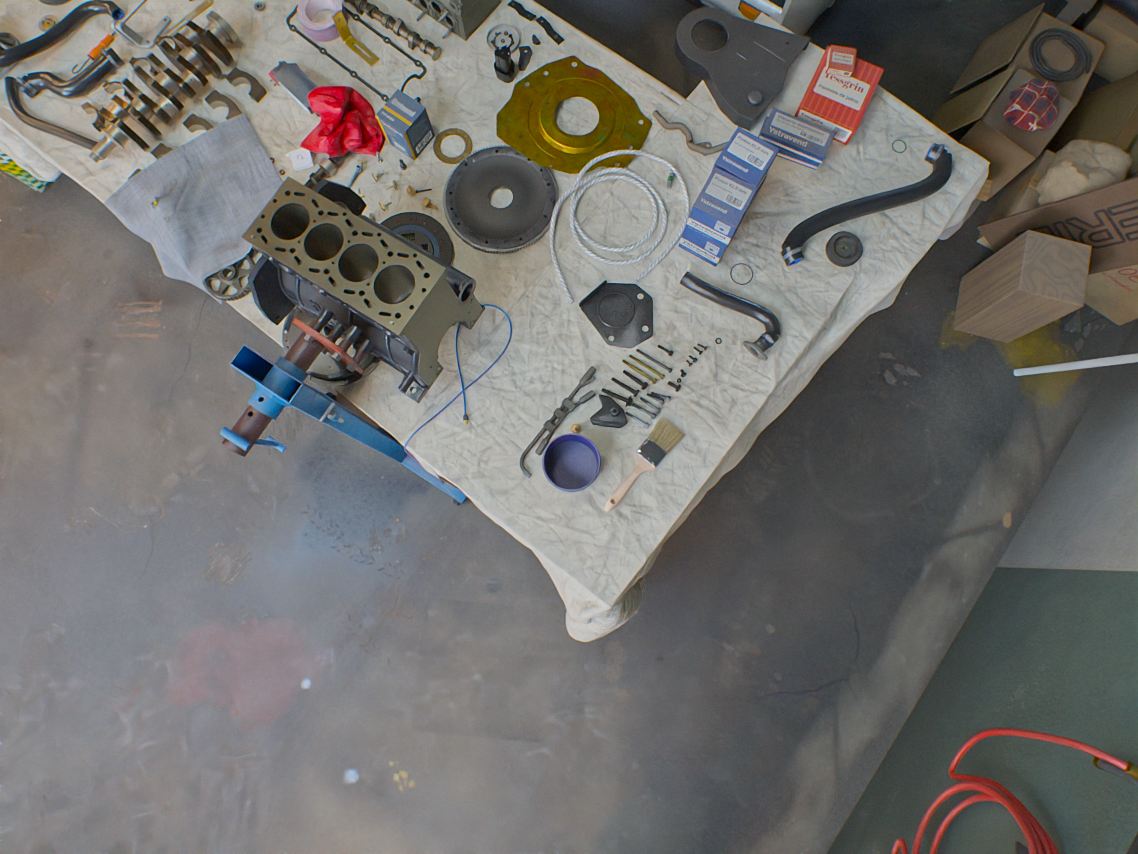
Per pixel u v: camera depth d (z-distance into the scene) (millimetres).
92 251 2647
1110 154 2190
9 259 2645
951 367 2540
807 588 2413
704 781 2310
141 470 2502
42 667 2389
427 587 2425
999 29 2687
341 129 1764
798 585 2415
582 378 1729
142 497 2486
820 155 1771
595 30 2786
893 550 2432
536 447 1716
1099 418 2398
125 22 1929
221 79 1895
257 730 2349
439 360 1755
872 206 1771
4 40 1874
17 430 2531
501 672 2375
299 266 1429
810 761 2318
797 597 2408
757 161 1597
